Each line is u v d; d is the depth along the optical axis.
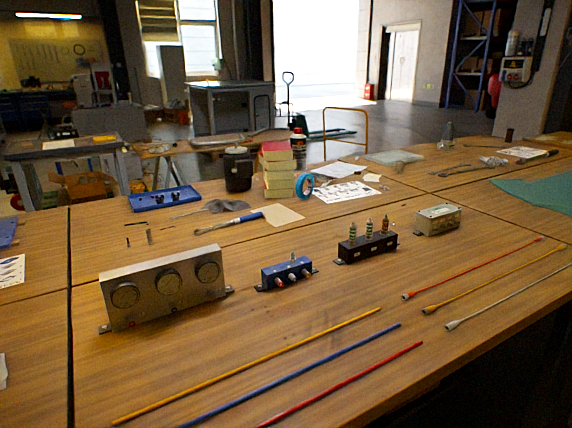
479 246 1.261
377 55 12.677
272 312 0.949
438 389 1.503
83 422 0.667
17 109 8.005
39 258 1.225
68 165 5.516
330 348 0.829
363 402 0.698
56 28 8.466
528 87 4.296
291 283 1.069
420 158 2.294
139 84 9.696
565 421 1.452
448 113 9.935
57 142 2.964
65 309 0.971
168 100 9.597
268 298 1.004
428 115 9.650
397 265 1.153
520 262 1.160
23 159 2.686
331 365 0.783
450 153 2.461
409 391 0.739
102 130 6.312
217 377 0.748
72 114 6.002
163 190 1.796
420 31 10.952
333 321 0.913
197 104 6.285
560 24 3.896
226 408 0.686
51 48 8.518
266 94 5.878
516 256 1.195
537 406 1.414
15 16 8.048
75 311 0.963
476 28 9.826
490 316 0.923
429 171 2.051
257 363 0.786
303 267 1.079
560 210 1.535
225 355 0.813
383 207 1.598
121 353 0.823
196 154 6.045
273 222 1.466
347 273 1.115
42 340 0.865
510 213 1.519
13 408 0.696
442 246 1.264
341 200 1.681
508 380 1.770
